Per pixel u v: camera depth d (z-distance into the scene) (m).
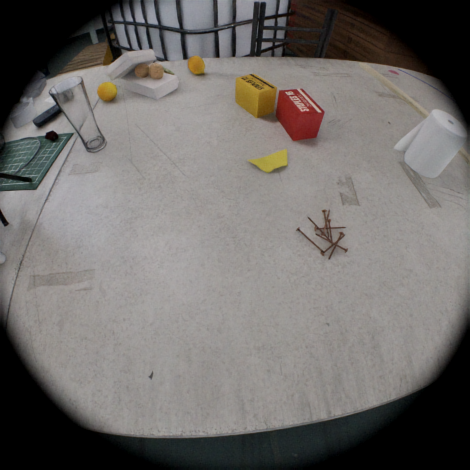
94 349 0.301
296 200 0.456
